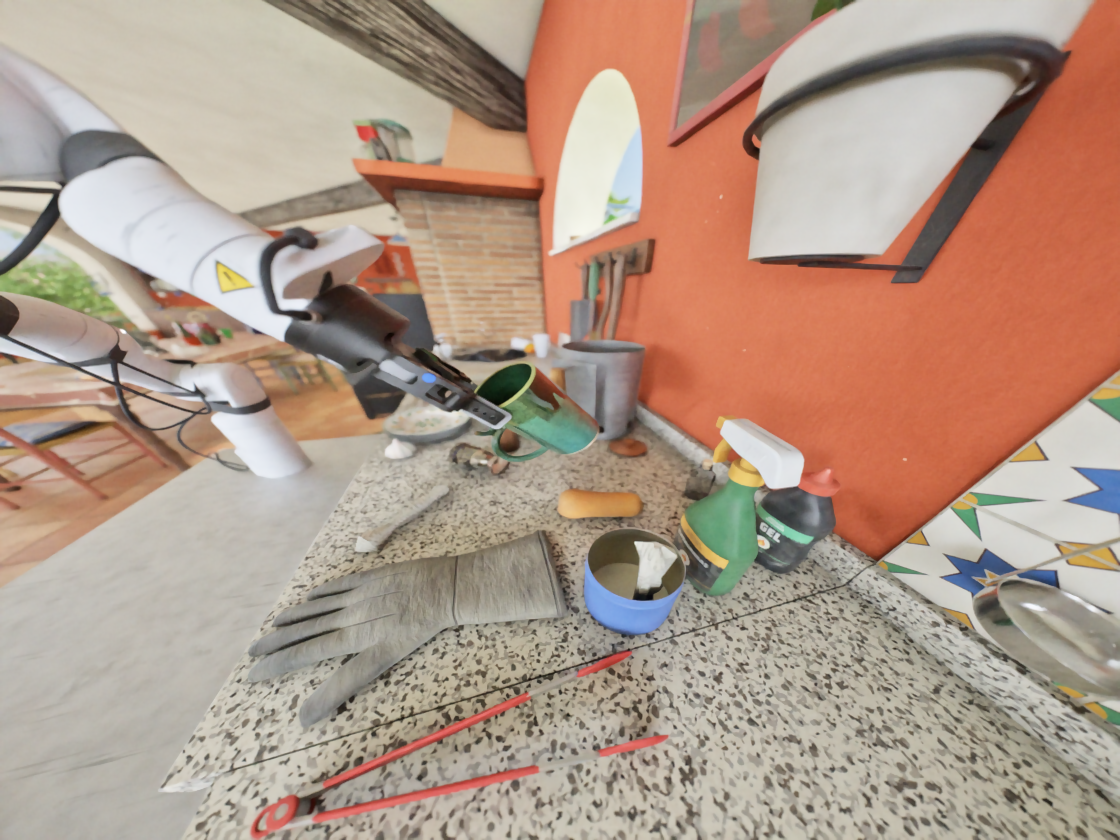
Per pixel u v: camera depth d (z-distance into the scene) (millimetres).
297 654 281
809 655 303
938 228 259
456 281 1627
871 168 177
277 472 693
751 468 272
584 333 1011
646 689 276
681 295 604
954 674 289
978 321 250
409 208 1398
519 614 326
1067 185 204
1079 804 216
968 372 261
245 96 1513
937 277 268
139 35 1151
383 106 1586
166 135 1913
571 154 1087
